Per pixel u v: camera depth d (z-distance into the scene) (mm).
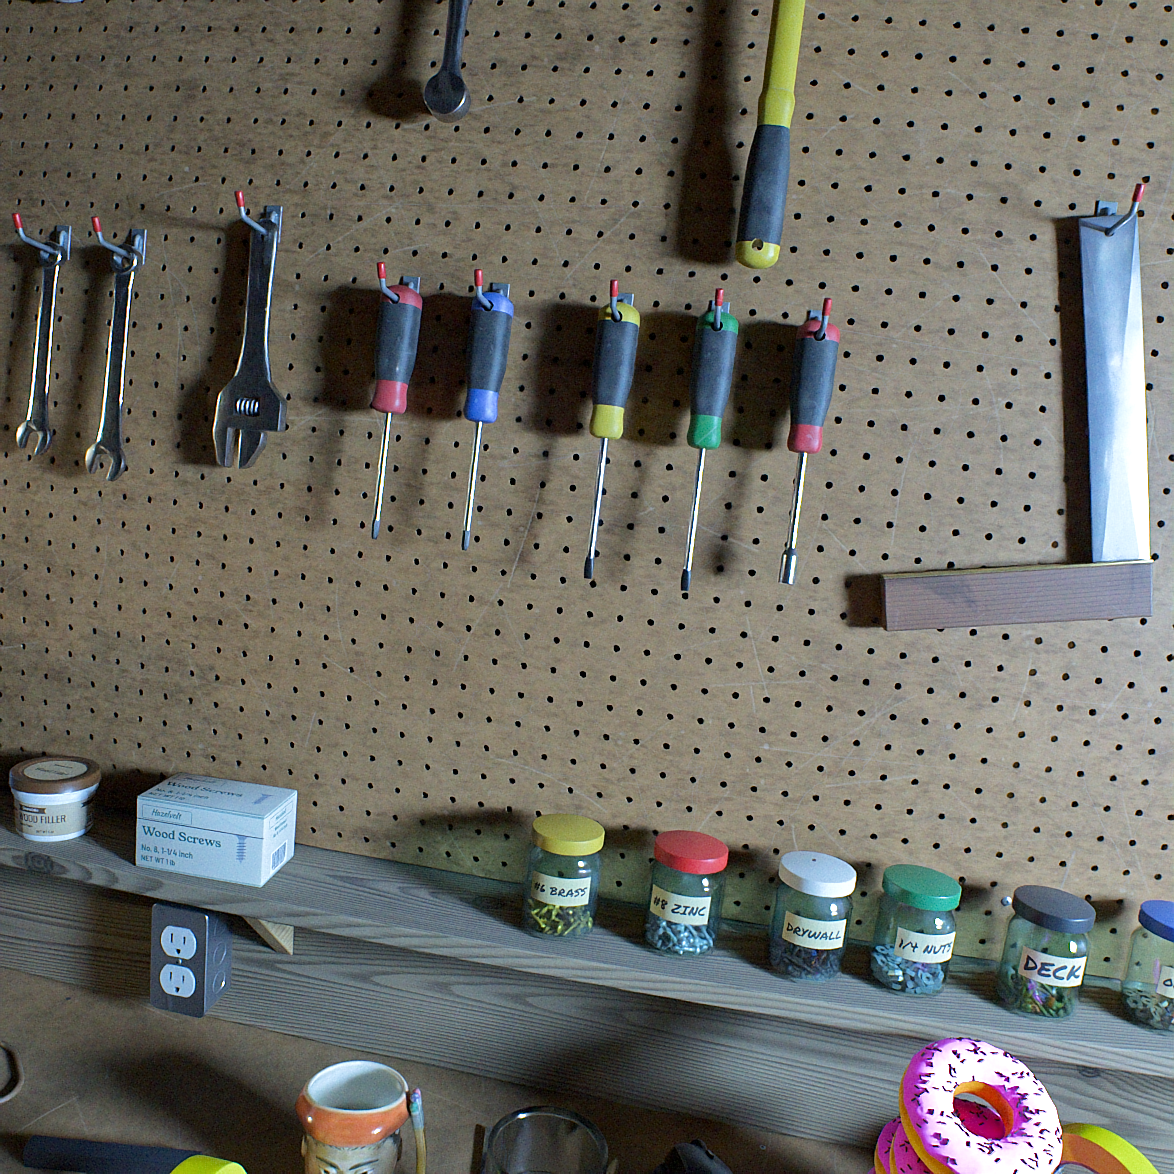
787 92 645
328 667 788
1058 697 700
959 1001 669
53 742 839
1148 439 670
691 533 695
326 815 804
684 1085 786
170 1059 786
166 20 746
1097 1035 638
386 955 814
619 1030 789
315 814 806
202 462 784
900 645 714
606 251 714
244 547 787
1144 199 651
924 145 670
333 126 735
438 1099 779
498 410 741
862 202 681
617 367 687
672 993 668
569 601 750
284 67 735
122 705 823
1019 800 713
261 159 747
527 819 776
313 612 784
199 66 746
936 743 718
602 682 753
